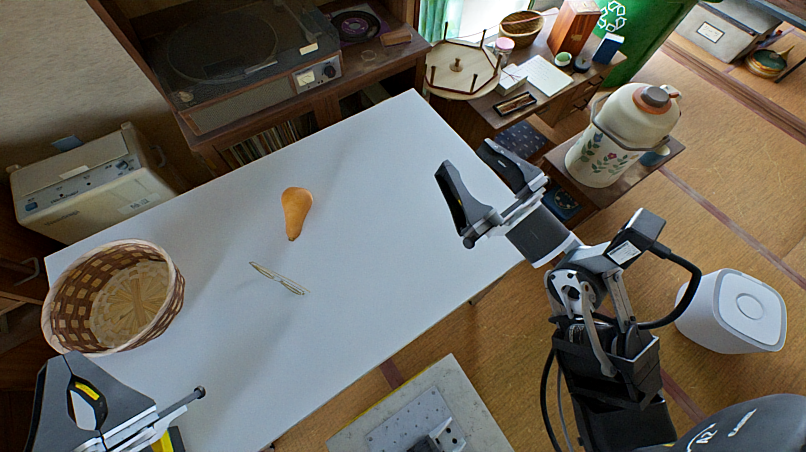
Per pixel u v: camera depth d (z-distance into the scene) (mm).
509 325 1337
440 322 1335
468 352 1285
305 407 581
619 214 1594
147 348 618
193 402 580
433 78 1318
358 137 869
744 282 1229
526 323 1343
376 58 1019
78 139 967
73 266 611
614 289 324
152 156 1036
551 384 1242
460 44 1479
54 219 899
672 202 1635
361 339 637
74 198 893
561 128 1842
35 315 1009
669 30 1662
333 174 812
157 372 600
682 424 1194
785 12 1873
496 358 1278
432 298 677
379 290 682
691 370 1279
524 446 1149
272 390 592
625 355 305
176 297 625
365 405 1192
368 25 1081
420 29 1607
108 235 721
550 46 1607
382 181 807
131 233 724
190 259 701
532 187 399
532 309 1370
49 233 922
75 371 278
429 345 1293
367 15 1106
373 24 1084
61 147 957
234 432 561
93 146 962
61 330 580
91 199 916
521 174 406
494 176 824
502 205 785
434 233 746
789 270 1483
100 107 1025
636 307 1387
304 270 697
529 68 1530
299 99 929
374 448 737
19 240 934
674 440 309
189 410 574
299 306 662
